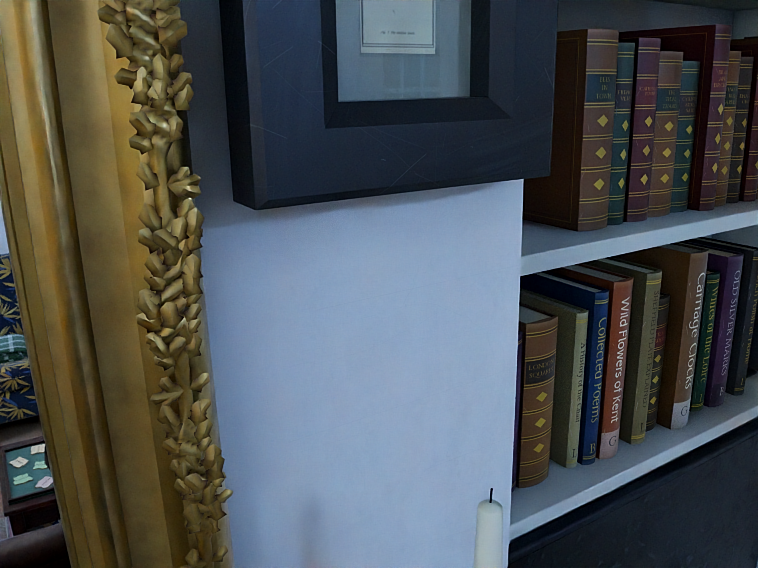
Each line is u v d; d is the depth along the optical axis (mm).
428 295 447
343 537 456
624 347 798
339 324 414
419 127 360
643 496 943
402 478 472
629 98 722
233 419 390
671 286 862
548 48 395
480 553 365
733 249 954
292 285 391
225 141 350
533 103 399
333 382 422
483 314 477
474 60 394
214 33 334
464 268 458
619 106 719
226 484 397
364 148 345
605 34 675
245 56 305
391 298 431
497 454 520
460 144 377
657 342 861
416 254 434
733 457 1067
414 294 440
